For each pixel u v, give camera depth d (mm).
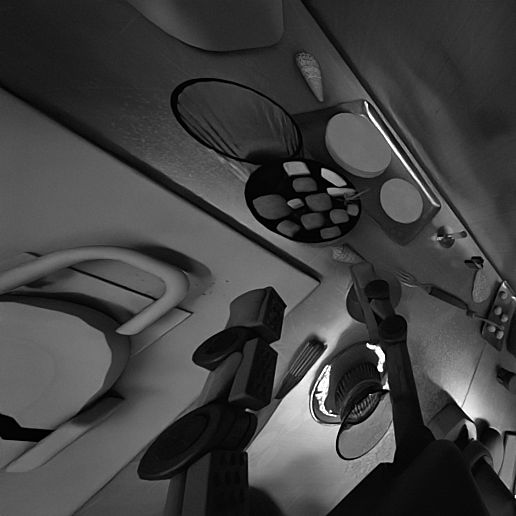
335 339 233
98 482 119
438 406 345
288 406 198
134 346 129
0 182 105
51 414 103
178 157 159
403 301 307
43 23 124
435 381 343
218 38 166
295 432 201
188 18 144
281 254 202
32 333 101
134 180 134
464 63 197
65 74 128
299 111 222
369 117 281
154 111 152
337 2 217
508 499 238
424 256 345
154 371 135
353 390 196
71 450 114
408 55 221
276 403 182
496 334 486
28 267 101
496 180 292
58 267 108
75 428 104
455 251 408
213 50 174
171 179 156
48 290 111
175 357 141
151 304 128
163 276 130
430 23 187
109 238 126
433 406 337
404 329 72
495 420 476
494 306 503
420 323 328
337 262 241
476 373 433
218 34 163
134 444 128
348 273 249
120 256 119
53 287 112
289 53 219
